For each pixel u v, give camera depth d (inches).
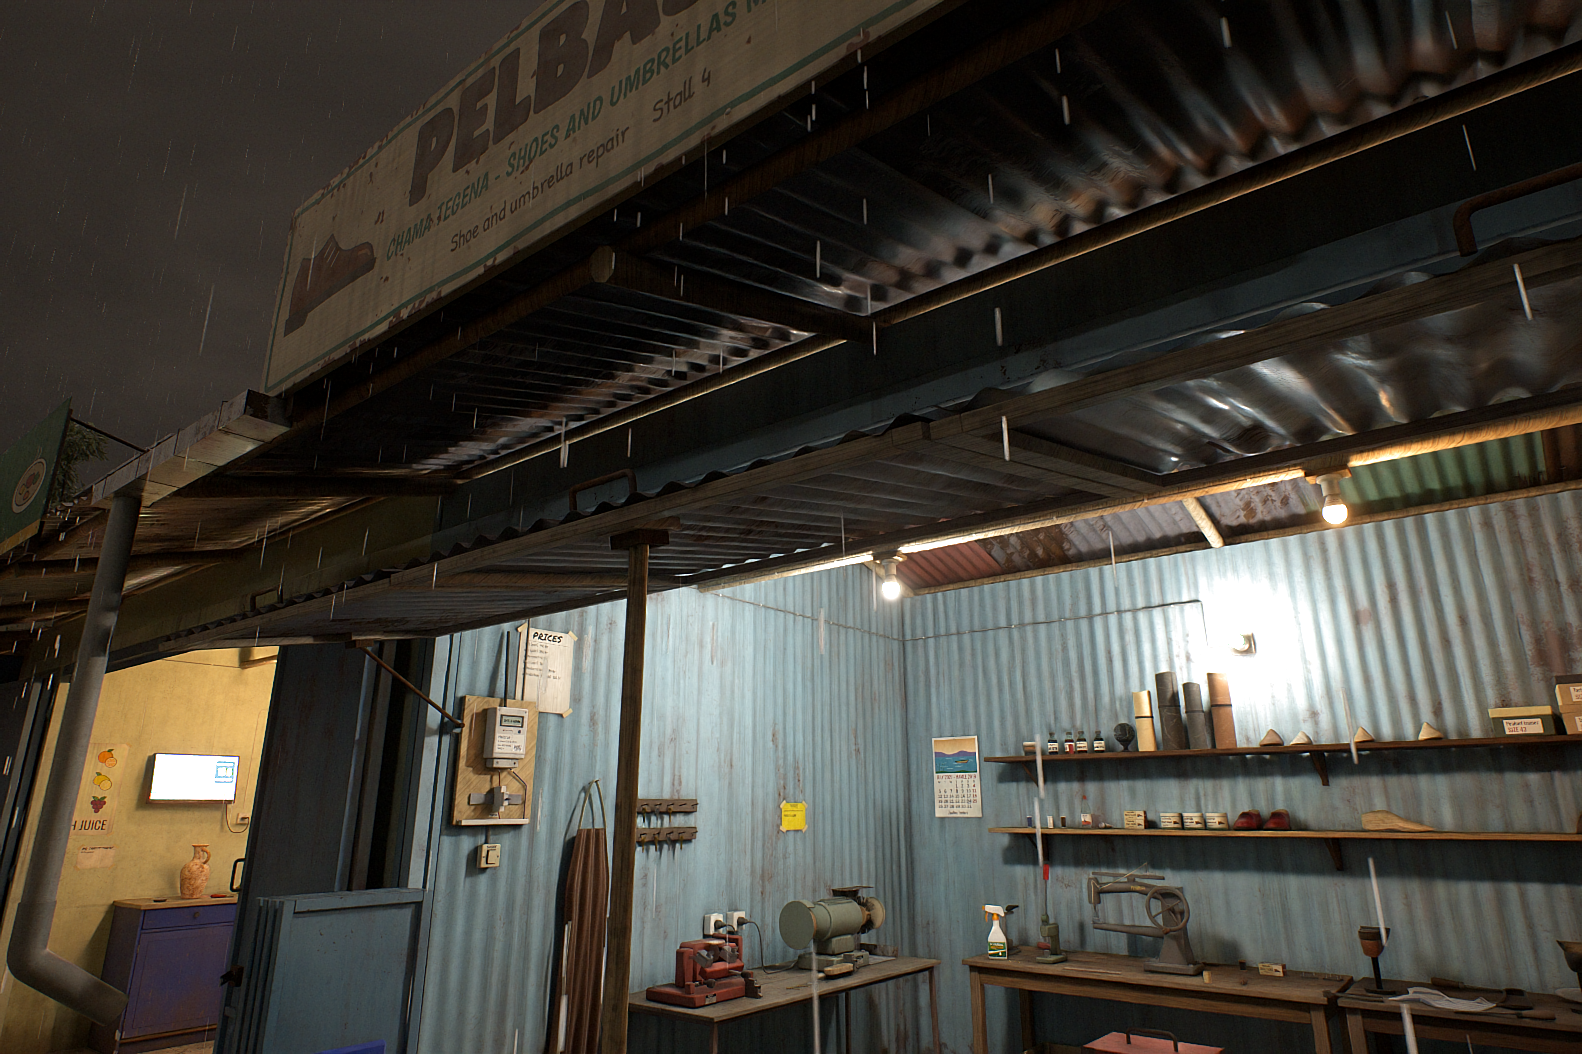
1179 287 68.05
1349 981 144.45
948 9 41.85
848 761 189.48
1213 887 163.24
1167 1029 162.27
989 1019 182.23
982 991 162.68
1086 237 76.20
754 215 65.94
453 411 100.65
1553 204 54.56
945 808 198.11
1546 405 51.17
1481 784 143.46
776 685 176.38
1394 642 154.58
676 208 59.21
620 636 147.93
